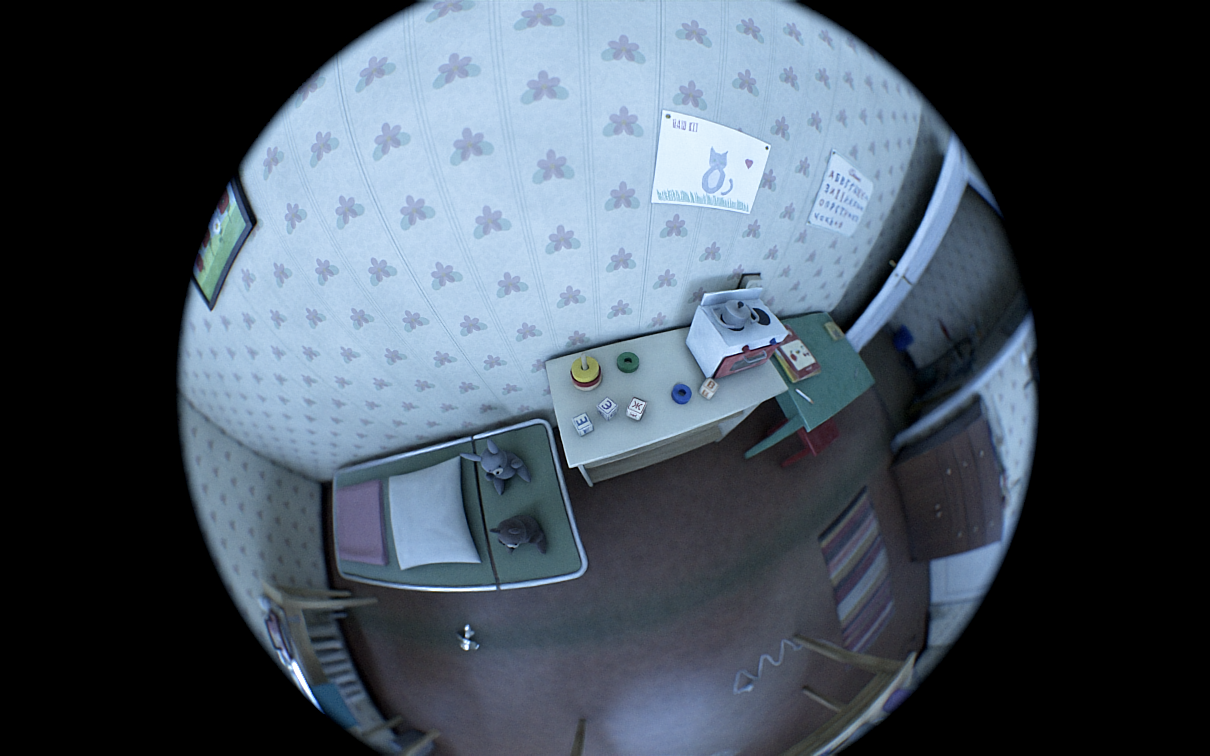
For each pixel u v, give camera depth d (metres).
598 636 0.728
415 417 0.767
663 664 0.627
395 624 0.589
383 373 0.541
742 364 0.638
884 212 0.419
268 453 0.429
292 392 0.368
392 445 0.866
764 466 1.117
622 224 0.454
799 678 0.382
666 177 0.370
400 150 0.167
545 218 0.396
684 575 0.874
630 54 0.131
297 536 0.479
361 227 0.233
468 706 0.366
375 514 0.683
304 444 0.568
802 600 0.697
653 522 1.014
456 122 0.176
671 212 0.449
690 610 0.779
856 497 0.933
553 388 0.683
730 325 0.534
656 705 0.473
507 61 0.108
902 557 0.584
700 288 0.685
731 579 0.838
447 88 0.113
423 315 0.466
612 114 0.242
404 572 0.592
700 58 0.128
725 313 0.555
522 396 0.889
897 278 0.510
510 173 0.296
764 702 0.344
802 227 0.523
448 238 0.352
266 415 0.319
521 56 0.106
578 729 0.339
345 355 0.423
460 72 0.096
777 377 0.693
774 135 0.268
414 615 0.662
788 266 0.674
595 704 0.490
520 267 0.472
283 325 0.228
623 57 0.137
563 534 0.739
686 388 0.656
